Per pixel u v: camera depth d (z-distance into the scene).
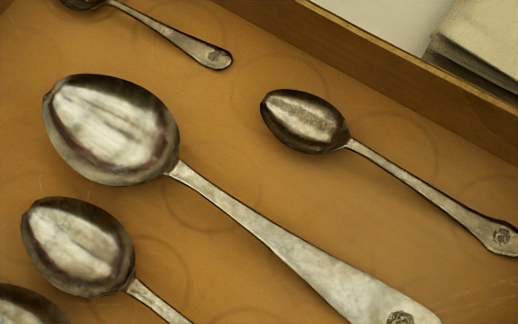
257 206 0.441
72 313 0.425
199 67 0.476
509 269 0.420
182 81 0.473
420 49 0.477
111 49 0.484
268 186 0.445
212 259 0.432
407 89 0.443
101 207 0.447
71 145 0.451
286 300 0.421
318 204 0.440
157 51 0.482
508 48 0.444
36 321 0.419
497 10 0.454
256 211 0.424
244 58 0.477
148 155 0.451
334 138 0.447
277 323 0.417
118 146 0.457
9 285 0.418
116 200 0.448
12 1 0.500
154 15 0.491
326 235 0.433
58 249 0.434
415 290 0.419
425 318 0.411
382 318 0.412
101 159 0.451
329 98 0.464
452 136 0.450
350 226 0.434
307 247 0.420
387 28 0.483
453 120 0.441
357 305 0.414
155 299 0.407
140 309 0.424
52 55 0.485
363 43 0.431
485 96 0.411
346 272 0.418
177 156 0.434
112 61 0.481
